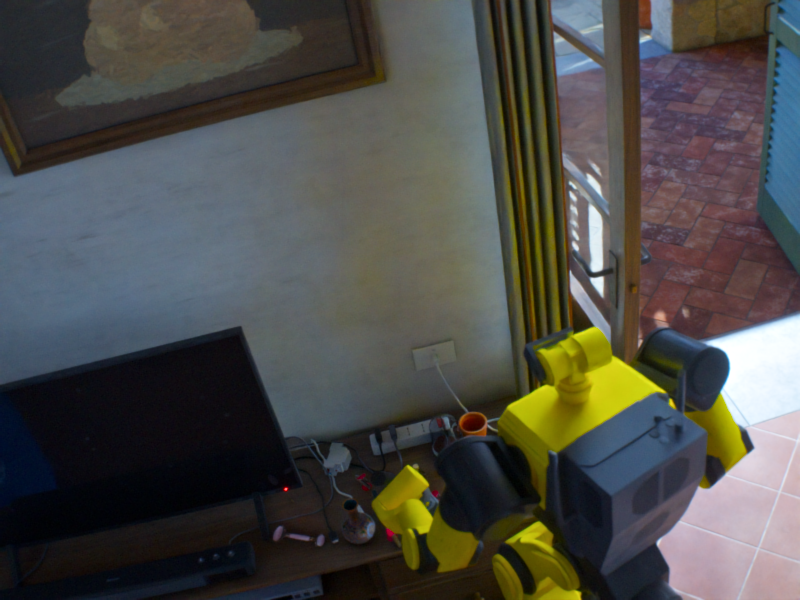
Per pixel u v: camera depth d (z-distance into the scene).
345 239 1.961
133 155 1.734
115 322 1.981
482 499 1.177
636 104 1.604
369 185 1.886
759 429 2.691
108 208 1.797
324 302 2.061
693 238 3.663
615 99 1.629
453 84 1.773
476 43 1.725
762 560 2.274
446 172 1.902
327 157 1.824
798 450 2.577
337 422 2.320
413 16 1.666
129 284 1.924
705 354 1.281
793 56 3.018
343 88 1.703
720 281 3.377
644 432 1.199
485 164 1.908
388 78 1.738
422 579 2.055
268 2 1.587
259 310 2.039
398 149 1.844
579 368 1.242
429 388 2.305
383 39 1.684
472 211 1.979
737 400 2.819
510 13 1.585
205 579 1.907
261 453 1.972
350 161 1.841
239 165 1.796
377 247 1.992
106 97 1.638
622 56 1.534
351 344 2.158
